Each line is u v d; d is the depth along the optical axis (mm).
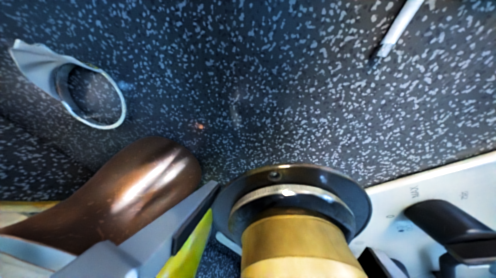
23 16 75
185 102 91
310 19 63
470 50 62
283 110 87
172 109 95
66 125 115
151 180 80
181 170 97
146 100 94
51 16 74
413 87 72
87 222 54
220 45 72
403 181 100
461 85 69
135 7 68
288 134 95
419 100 75
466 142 84
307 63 72
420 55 65
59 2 70
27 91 101
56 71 83
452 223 88
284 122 91
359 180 110
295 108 85
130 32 74
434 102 75
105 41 77
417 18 59
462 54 63
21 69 73
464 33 59
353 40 65
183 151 107
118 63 83
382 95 76
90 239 51
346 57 69
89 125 103
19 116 116
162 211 84
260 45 70
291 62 72
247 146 105
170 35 72
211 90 85
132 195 71
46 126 118
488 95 70
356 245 152
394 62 67
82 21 73
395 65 68
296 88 79
